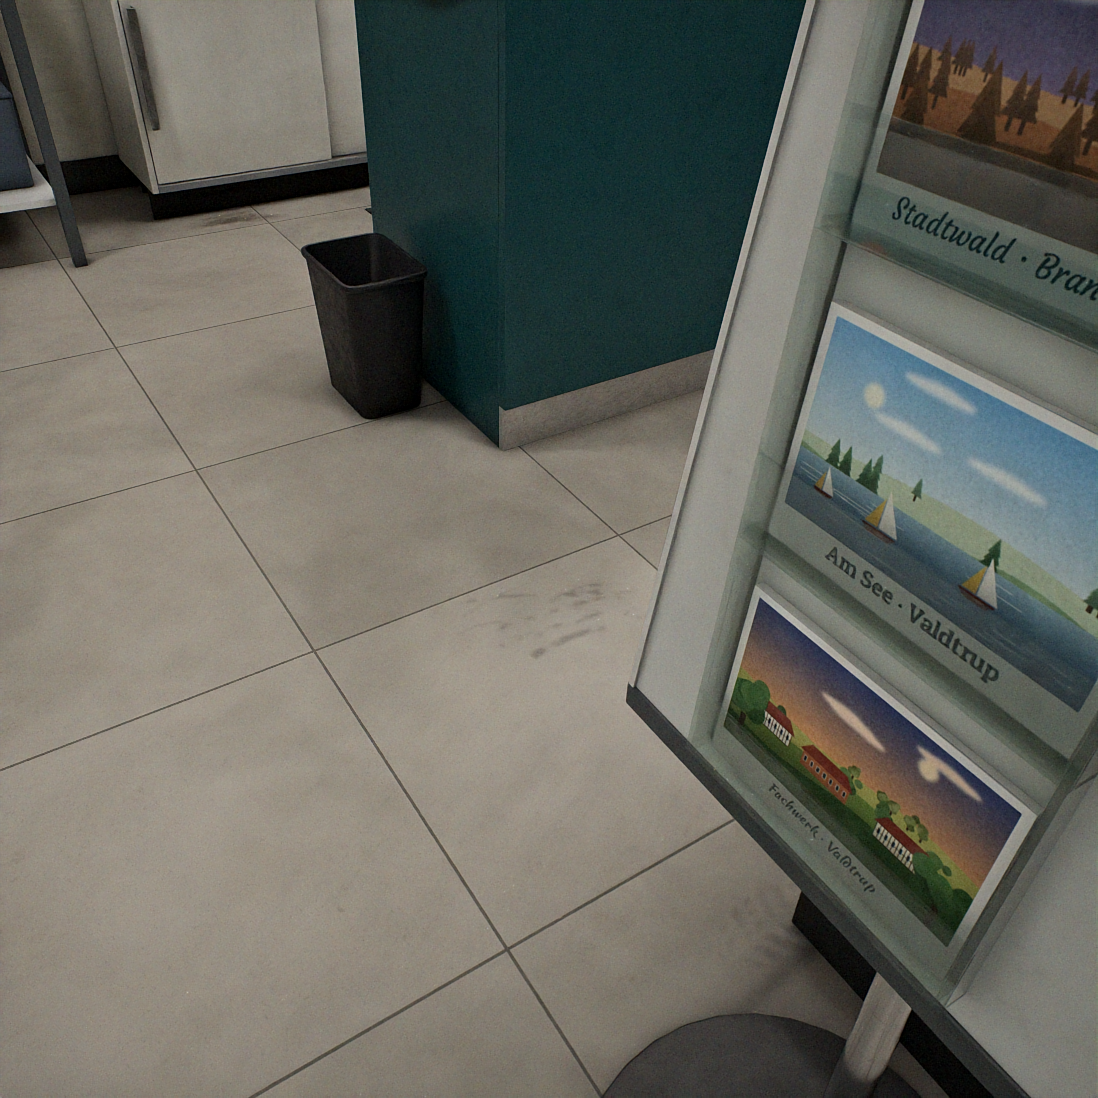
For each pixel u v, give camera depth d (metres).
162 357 2.343
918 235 0.335
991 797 0.373
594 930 1.229
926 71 0.318
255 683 1.536
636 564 1.793
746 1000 1.166
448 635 1.633
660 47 1.749
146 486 1.935
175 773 1.397
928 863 0.408
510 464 2.035
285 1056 1.101
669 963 1.199
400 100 1.958
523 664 1.586
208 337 2.430
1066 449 0.312
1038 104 0.292
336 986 1.164
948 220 0.325
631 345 2.098
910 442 0.361
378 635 1.628
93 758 1.414
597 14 1.651
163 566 1.748
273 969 1.178
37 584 1.701
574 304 1.954
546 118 1.702
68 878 1.265
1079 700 0.331
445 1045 1.115
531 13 1.588
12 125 2.579
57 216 3.005
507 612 1.681
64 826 1.325
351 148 3.194
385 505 1.910
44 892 1.249
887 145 0.337
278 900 1.248
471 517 1.889
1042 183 0.297
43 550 1.772
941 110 0.317
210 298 2.601
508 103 1.649
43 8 2.862
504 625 1.656
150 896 1.248
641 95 1.781
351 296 1.955
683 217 1.987
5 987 1.154
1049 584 0.329
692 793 1.397
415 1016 1.139
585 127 1.753
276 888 1.261
